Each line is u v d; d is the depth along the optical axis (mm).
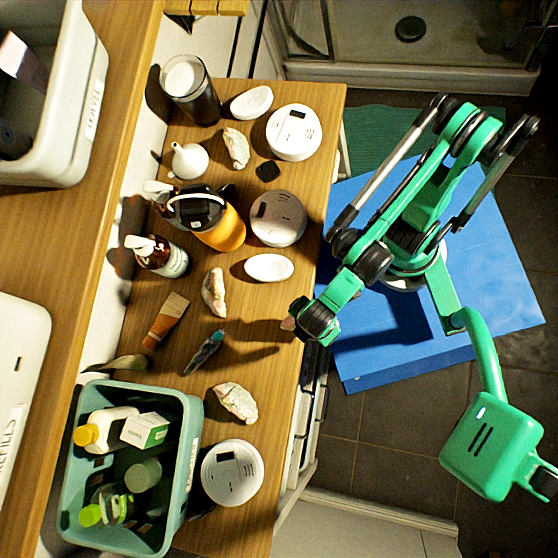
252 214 930
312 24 1858
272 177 969
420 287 916
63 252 532
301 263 932
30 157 449
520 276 918
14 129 532
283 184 971
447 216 966
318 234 937
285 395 891
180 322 958
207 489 851
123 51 568
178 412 898
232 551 858
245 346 923
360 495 1593
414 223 721
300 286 924
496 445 473
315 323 600
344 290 602
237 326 934
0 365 443
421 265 840
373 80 1809
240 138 966
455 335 920
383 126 1810
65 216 540
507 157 610
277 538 1170
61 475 856
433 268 865
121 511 791
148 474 758
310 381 1256
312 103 992
